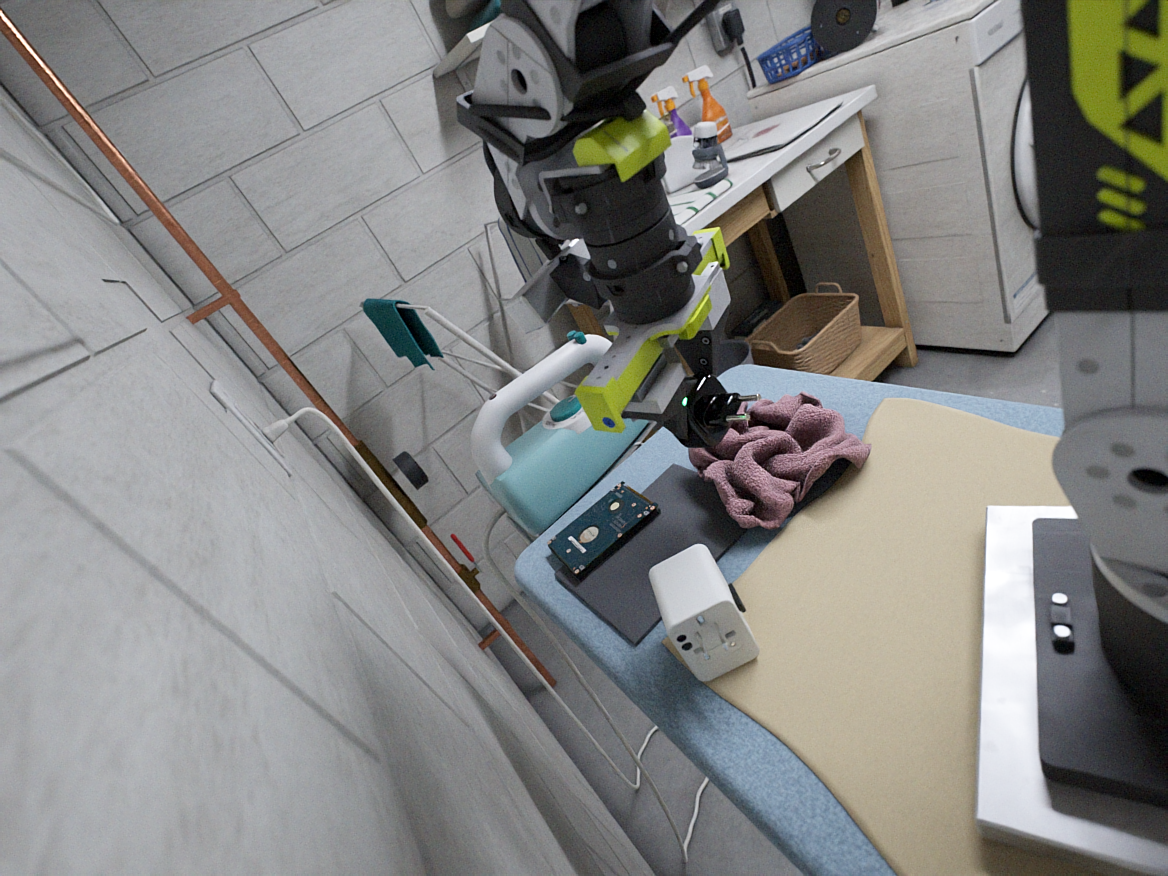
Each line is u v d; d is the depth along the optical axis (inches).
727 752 13.68
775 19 82.23
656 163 12.70
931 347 79.30
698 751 14.09
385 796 9.57
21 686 4.68
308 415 59.81
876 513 17.14
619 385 13.85
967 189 62.00
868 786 11.83
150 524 9.22
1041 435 16.66
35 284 13.35
